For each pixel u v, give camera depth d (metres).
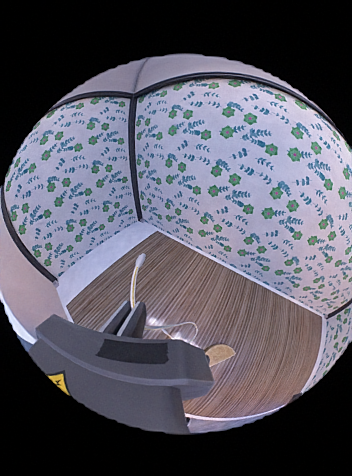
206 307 0.405
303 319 0.316
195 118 0.233
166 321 0.350
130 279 0.454
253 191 0.310
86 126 0.168
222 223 0.458
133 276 0.103
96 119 0.176
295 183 0.207
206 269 0.545
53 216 0.263
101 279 0.424
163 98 0.192
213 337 0.316
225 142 0.254
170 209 0.579
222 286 0.481
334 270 0.199
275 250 0.375
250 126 0.177
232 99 0.128
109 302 0.359
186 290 0.453
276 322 0.340
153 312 0.368
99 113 0.160
